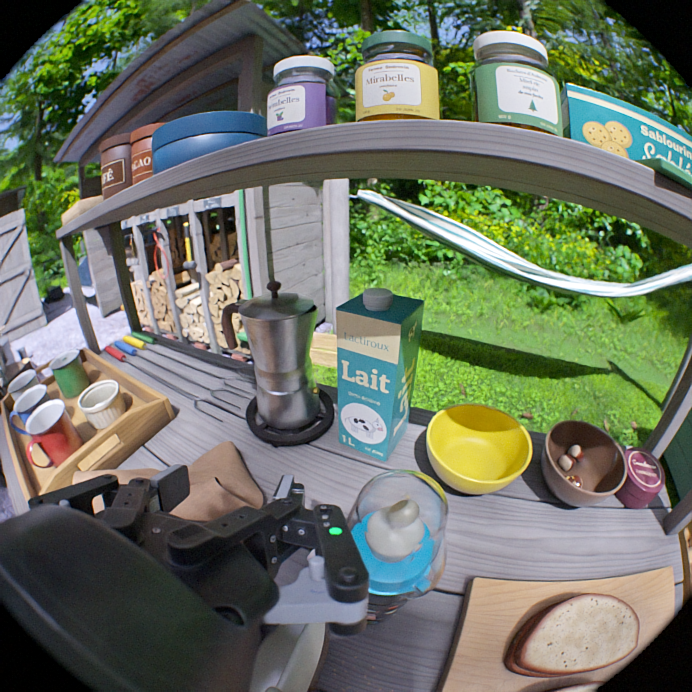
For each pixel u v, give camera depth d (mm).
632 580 113
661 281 959
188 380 522
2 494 646
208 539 66
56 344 2376
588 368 1827
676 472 686
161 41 747
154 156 233
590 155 92
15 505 181
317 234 2221
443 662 127
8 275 2173
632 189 87
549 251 3848
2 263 2030
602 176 94
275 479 333
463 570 214
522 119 130
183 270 2208
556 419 1392
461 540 247
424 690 102
